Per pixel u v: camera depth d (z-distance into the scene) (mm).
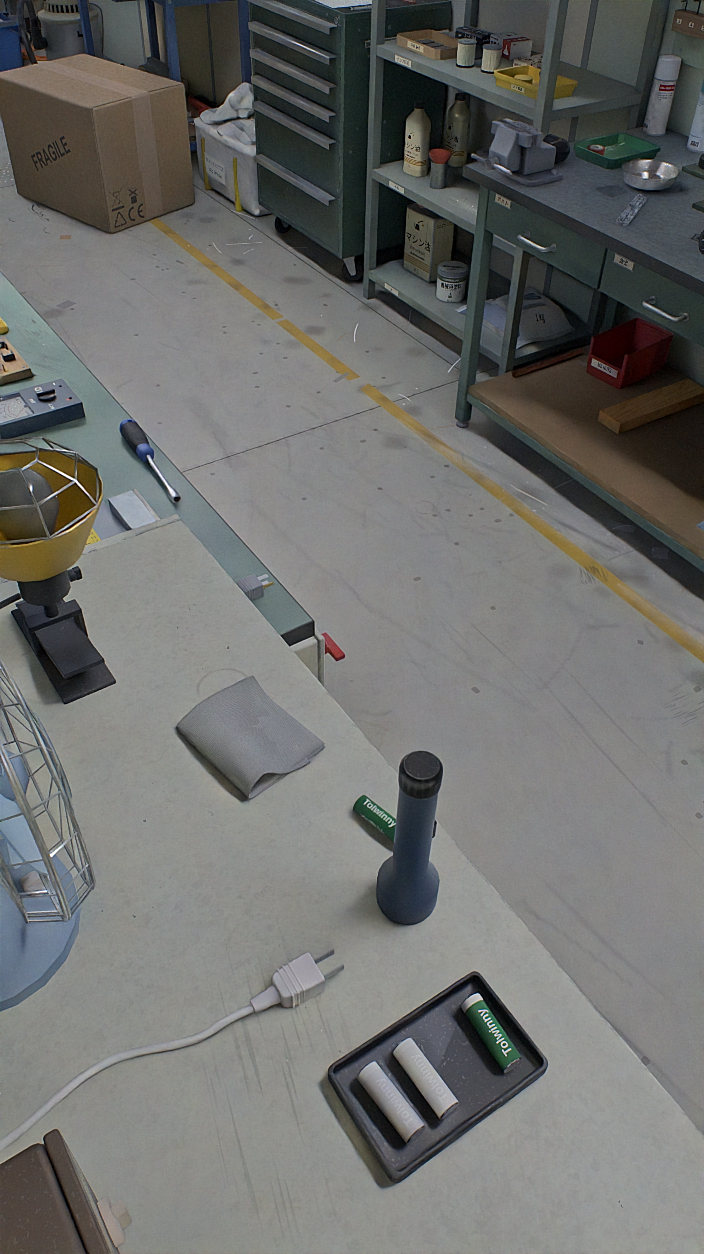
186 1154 561
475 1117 568
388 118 3555
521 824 2041
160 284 3895
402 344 3575
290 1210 541
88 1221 431
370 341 3586
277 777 754
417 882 647
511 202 2572
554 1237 535
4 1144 558
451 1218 540
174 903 678
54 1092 584
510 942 663
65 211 4370
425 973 645
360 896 685
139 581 925
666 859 1987
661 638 2464
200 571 938
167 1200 543
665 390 2986
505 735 2218
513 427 2937
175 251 4133
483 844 2003
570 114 2774
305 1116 578
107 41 6058
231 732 768
